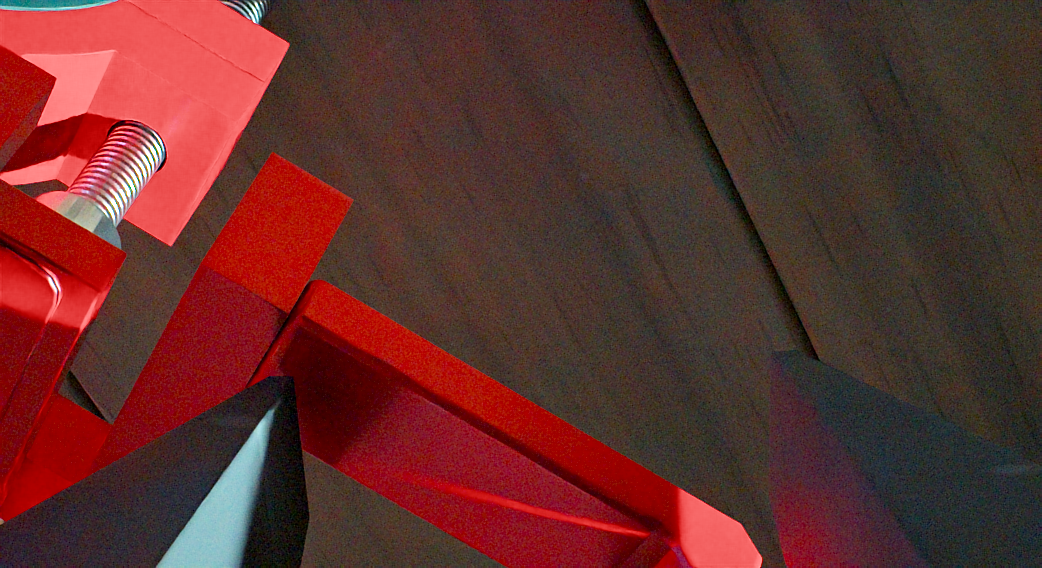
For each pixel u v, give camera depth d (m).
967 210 0.186
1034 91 0.177
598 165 0.194
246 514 0.111
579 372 0.210
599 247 0.200
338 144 0.201
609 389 0.211
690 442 0.212
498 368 0.213
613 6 0.183
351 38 0.193
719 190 0.192
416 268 0.208
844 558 0.106
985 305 0.192
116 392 0.231
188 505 0.101
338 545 0.236
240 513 0.109
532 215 0.200
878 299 0.195
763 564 0.220
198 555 0.101
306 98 0.198
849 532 0.104
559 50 0.187
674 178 0.193
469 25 0.188
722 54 0.183
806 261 0.194
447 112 0.195
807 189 0.189
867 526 0.100
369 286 0.211
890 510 0.096
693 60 0.184
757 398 0.206
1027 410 0.198
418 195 0.202
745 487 0.214
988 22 0.174
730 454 0.212
